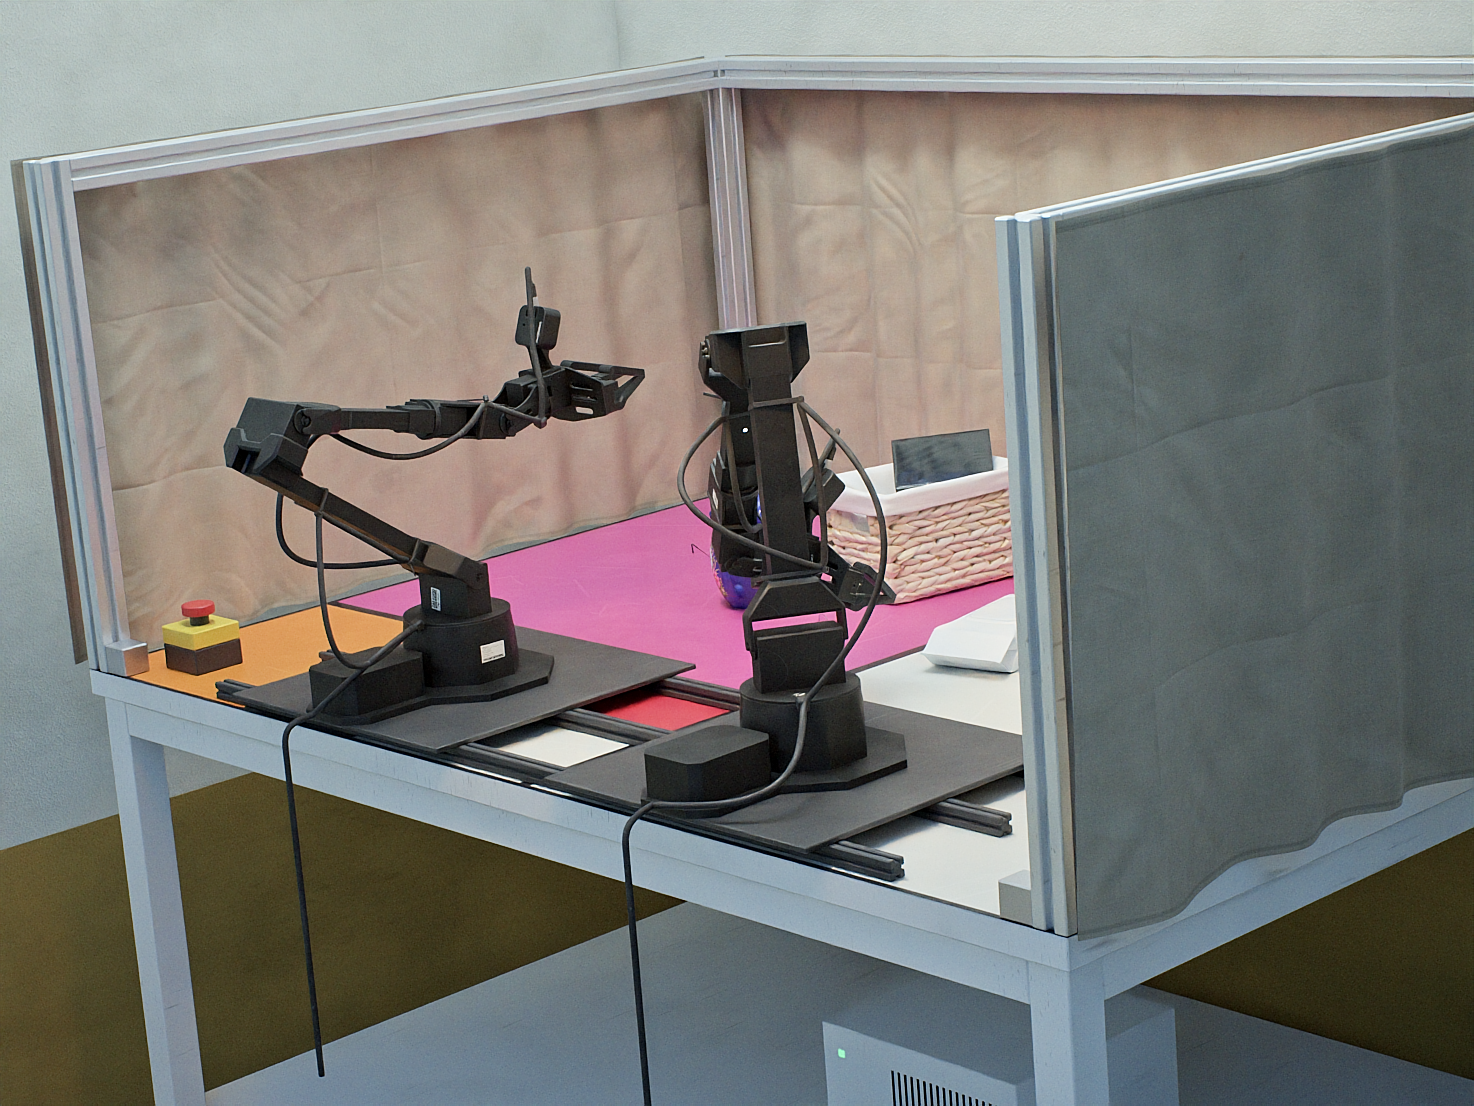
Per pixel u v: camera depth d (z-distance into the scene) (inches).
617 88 167.30
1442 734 118.20
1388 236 111.36
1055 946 106.33
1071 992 107.00
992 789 121.94
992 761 122.04
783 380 121.58
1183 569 106.69
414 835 181.57
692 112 174.24
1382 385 111.93
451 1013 165.99
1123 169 154.84
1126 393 102.50
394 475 163.40
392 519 163.86
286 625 156.05
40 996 166.21
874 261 169.13
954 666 138.90
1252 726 110.78
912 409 170.07
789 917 116.95
